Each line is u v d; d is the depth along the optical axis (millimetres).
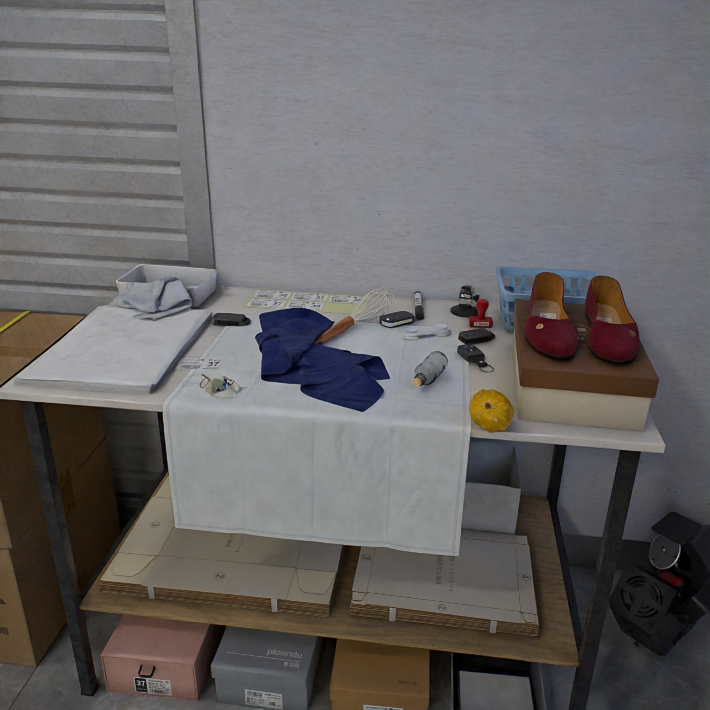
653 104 1394
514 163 1475
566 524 1840
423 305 1568
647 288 1550
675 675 1573
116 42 1472
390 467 1135
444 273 1595
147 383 1176
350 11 1395
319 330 1368
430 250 1577
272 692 1451
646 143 1426
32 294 1751
